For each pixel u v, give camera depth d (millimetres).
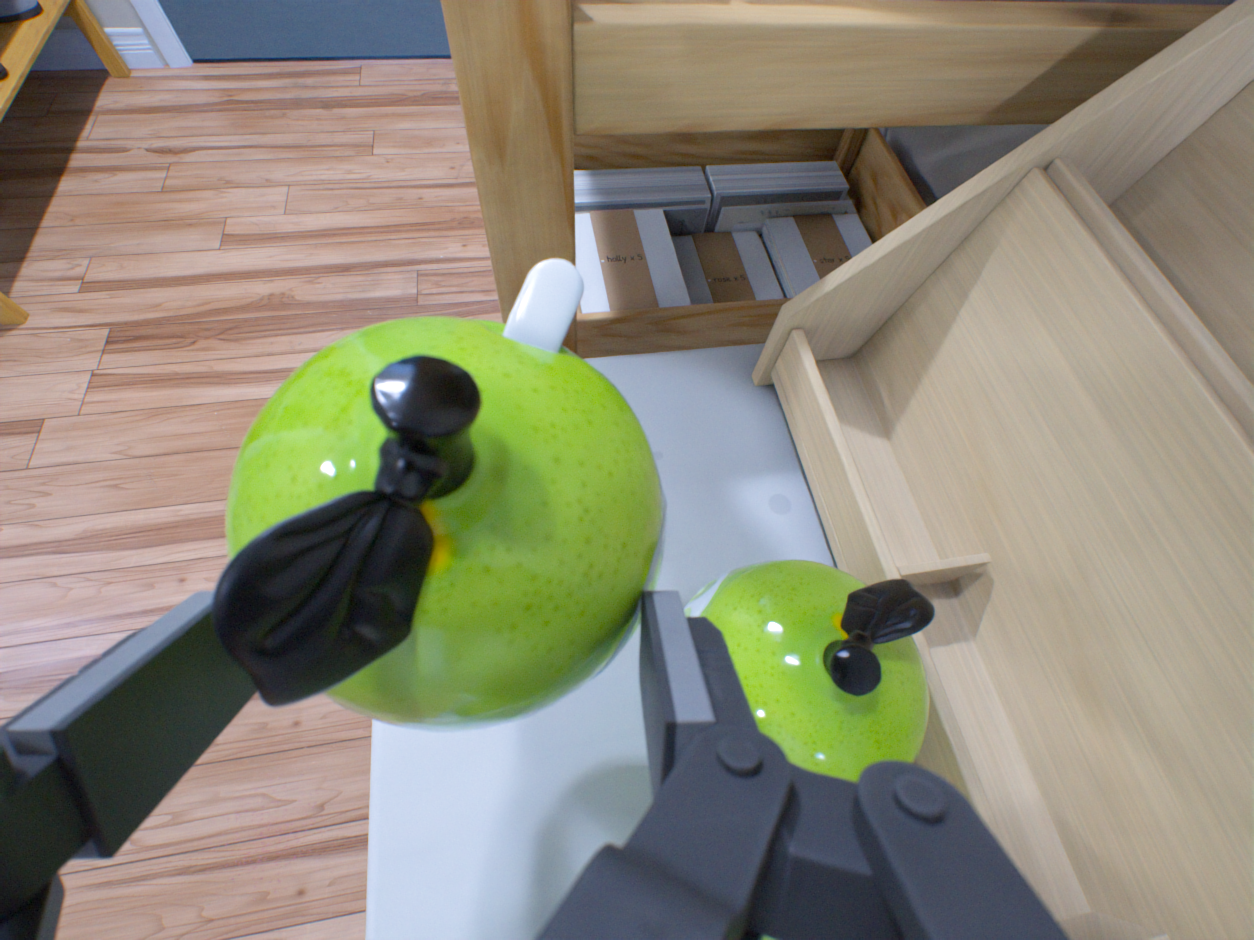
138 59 1596
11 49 1272
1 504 994
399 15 1620
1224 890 157
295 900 770
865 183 598
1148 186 215
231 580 61
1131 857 179
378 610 74
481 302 1293
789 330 269
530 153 233
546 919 196
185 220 1346
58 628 907
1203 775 162
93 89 1553
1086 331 189
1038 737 208
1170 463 168
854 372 294
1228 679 156
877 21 216
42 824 65
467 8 185
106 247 1289
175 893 763
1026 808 205
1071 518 195
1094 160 207
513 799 212
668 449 288
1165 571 169
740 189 569
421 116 1600
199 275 1270
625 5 208
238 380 1149
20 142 1433
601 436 95
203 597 95
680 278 506
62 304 1206
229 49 1624
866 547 225
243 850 791
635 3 209
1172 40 240
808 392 259
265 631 65
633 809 213
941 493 247
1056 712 201
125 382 1128
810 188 579
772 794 58
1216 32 172
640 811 213
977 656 229
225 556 981
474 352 92
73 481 1024
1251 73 184
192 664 87
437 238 1378
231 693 96
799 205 572
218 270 1281
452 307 1280
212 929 749
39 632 902
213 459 1064
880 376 280
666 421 295
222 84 1604
